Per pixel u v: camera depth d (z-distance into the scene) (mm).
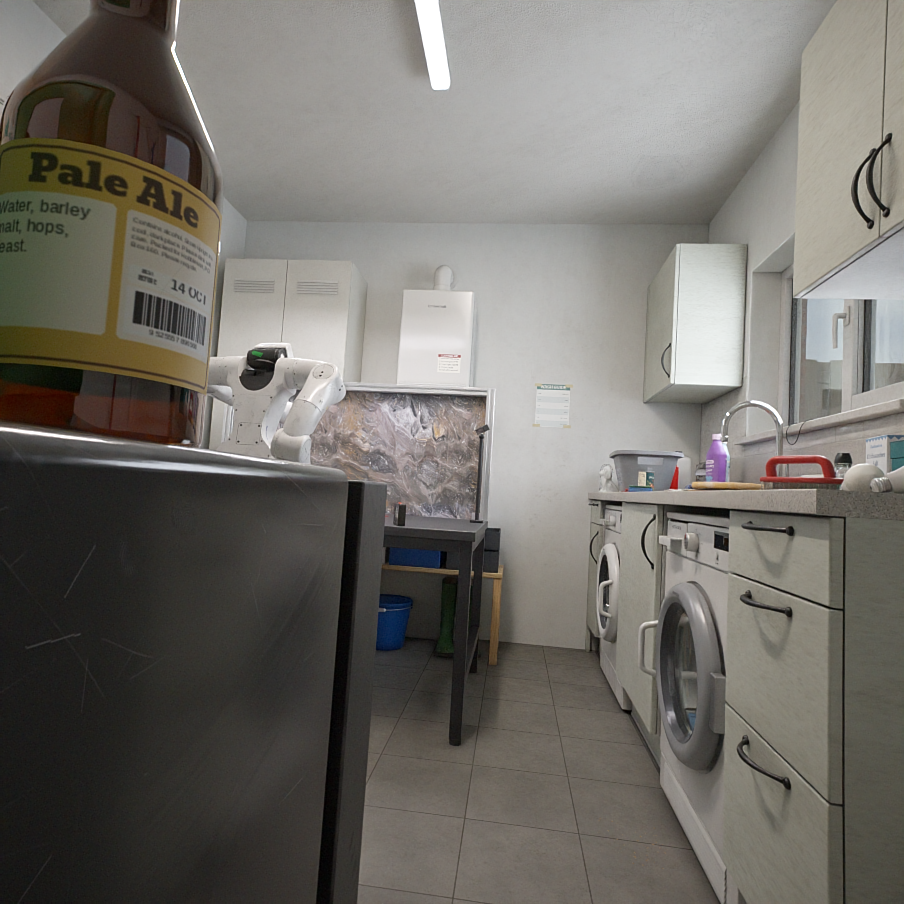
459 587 1995
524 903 1237
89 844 91
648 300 3372
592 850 1435
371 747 1909
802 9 1939
